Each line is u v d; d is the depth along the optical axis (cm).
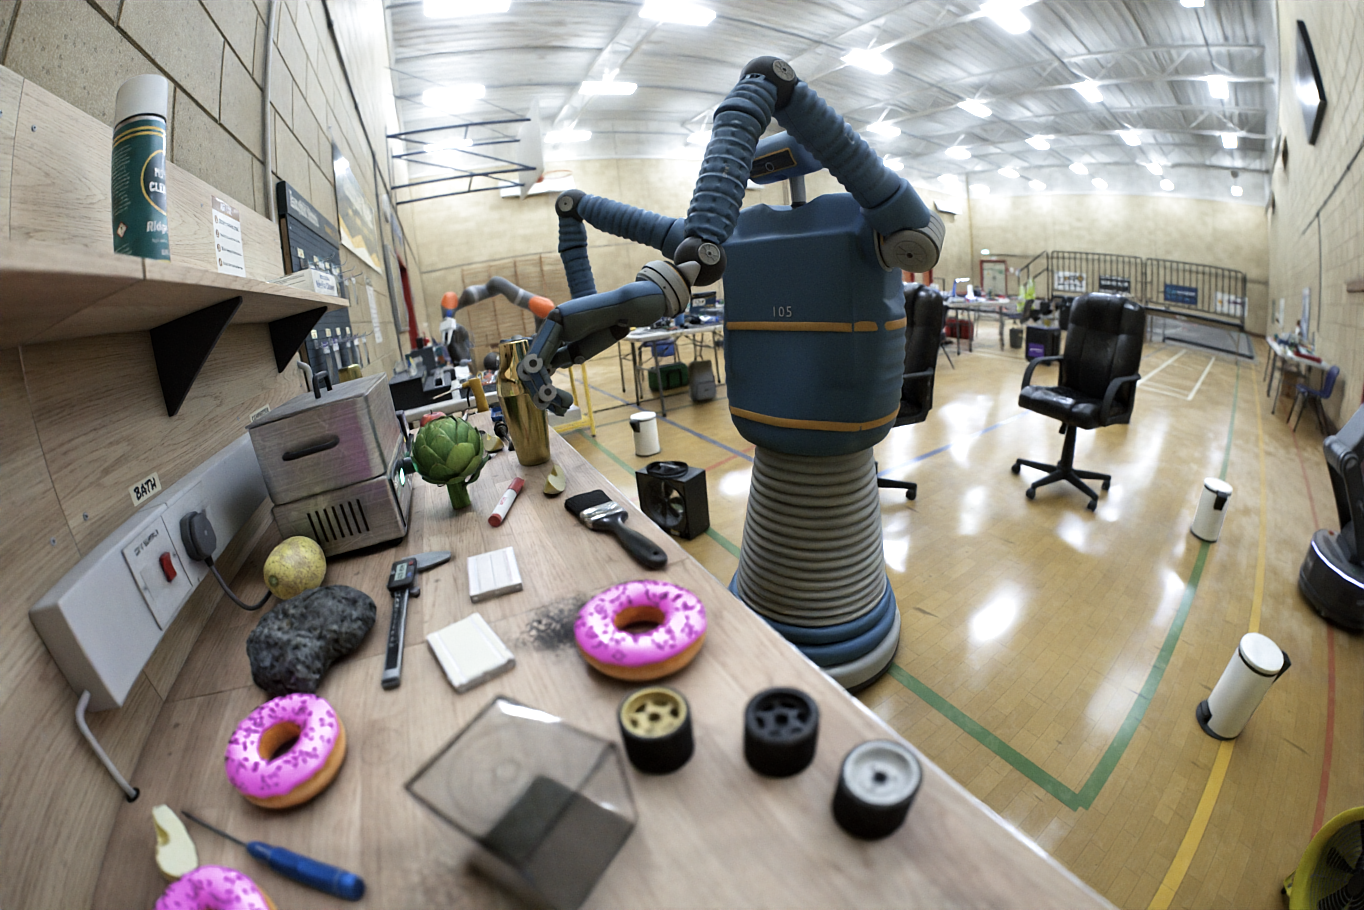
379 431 56.5
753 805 23.4
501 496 71.5
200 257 52.0
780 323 108.4
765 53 963.8
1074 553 162.3
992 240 2207.9
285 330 86.2
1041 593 146.2
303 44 101.9
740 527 230.4
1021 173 1876.5
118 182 21.4
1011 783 84.3
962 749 98.8
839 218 96.1
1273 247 660.5
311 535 52.5
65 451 22.0
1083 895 11.9
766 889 18.3
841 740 26.6
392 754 27.7
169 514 34.5
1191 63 410.0
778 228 105.0
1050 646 121.7
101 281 16.8
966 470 255.5
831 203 96.1
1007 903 13.6
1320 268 195.6
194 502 40.3
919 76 1010.1
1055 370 481.4
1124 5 361.3
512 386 76.5
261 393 76.6
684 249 68.5
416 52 710.0
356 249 220.2
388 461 58.5
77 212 20.8
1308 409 247.9
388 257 372.0
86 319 21.2
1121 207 1444.3
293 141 106.3
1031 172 1820.5
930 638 140.6
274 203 93.0
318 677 32.9
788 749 23.6
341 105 183.0
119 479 30.4
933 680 123.8
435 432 62.3
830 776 24.3
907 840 19.1
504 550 53.6
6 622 11.3
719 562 204.0
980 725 103.8
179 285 27.7
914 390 208.3
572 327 65.1
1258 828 32.3
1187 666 89.5
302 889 16.4
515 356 76.3
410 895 17.8
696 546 218.8
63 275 12.3
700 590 44.5
